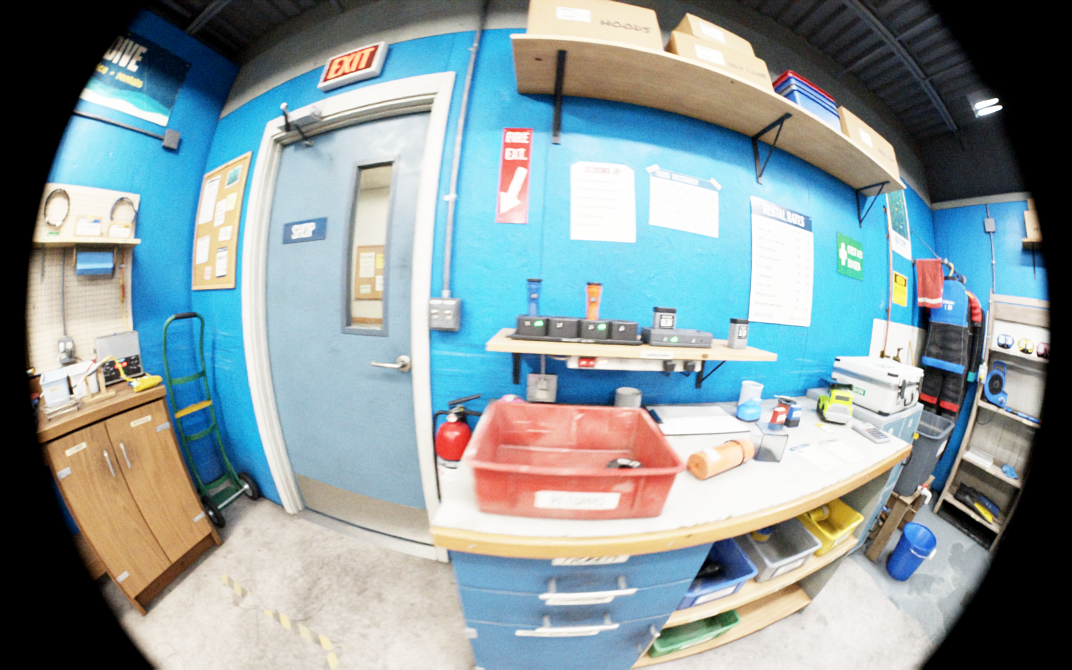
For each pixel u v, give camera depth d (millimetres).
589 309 742
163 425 485
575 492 400
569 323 707
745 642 506
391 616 700
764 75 555
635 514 405
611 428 636
